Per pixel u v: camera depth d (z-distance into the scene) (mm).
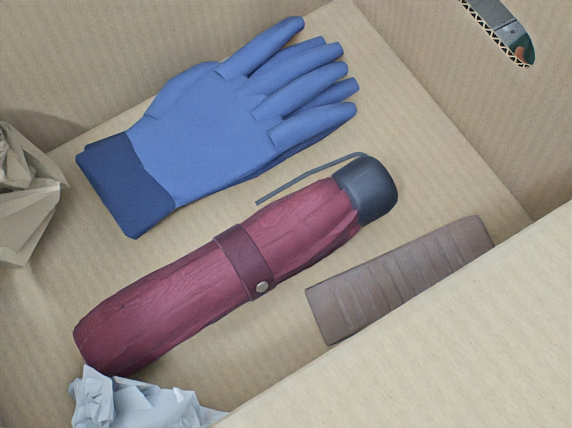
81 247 576
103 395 479
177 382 535
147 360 520
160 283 516
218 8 582
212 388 533
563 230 329
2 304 561
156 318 511
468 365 303
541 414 290
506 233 569
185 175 558
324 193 539
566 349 302
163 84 619
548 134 495
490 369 301
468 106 570
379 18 624
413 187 586
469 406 295
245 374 536
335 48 603
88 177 563
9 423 529
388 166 593
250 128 570
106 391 481
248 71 595
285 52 613
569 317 309
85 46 537
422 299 321
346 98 609
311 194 539
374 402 301
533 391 295
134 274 566
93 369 505
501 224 572
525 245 327
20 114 555
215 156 563
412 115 609
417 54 599
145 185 556
